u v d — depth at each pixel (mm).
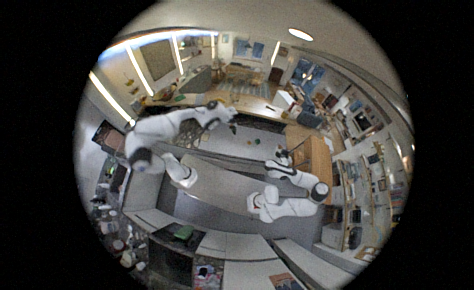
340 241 701
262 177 1825
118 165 629
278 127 1308
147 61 670
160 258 314
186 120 1136
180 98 954
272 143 1153
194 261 415
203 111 452
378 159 721
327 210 1567
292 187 1796
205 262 434
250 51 2970
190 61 1789
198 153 1110
